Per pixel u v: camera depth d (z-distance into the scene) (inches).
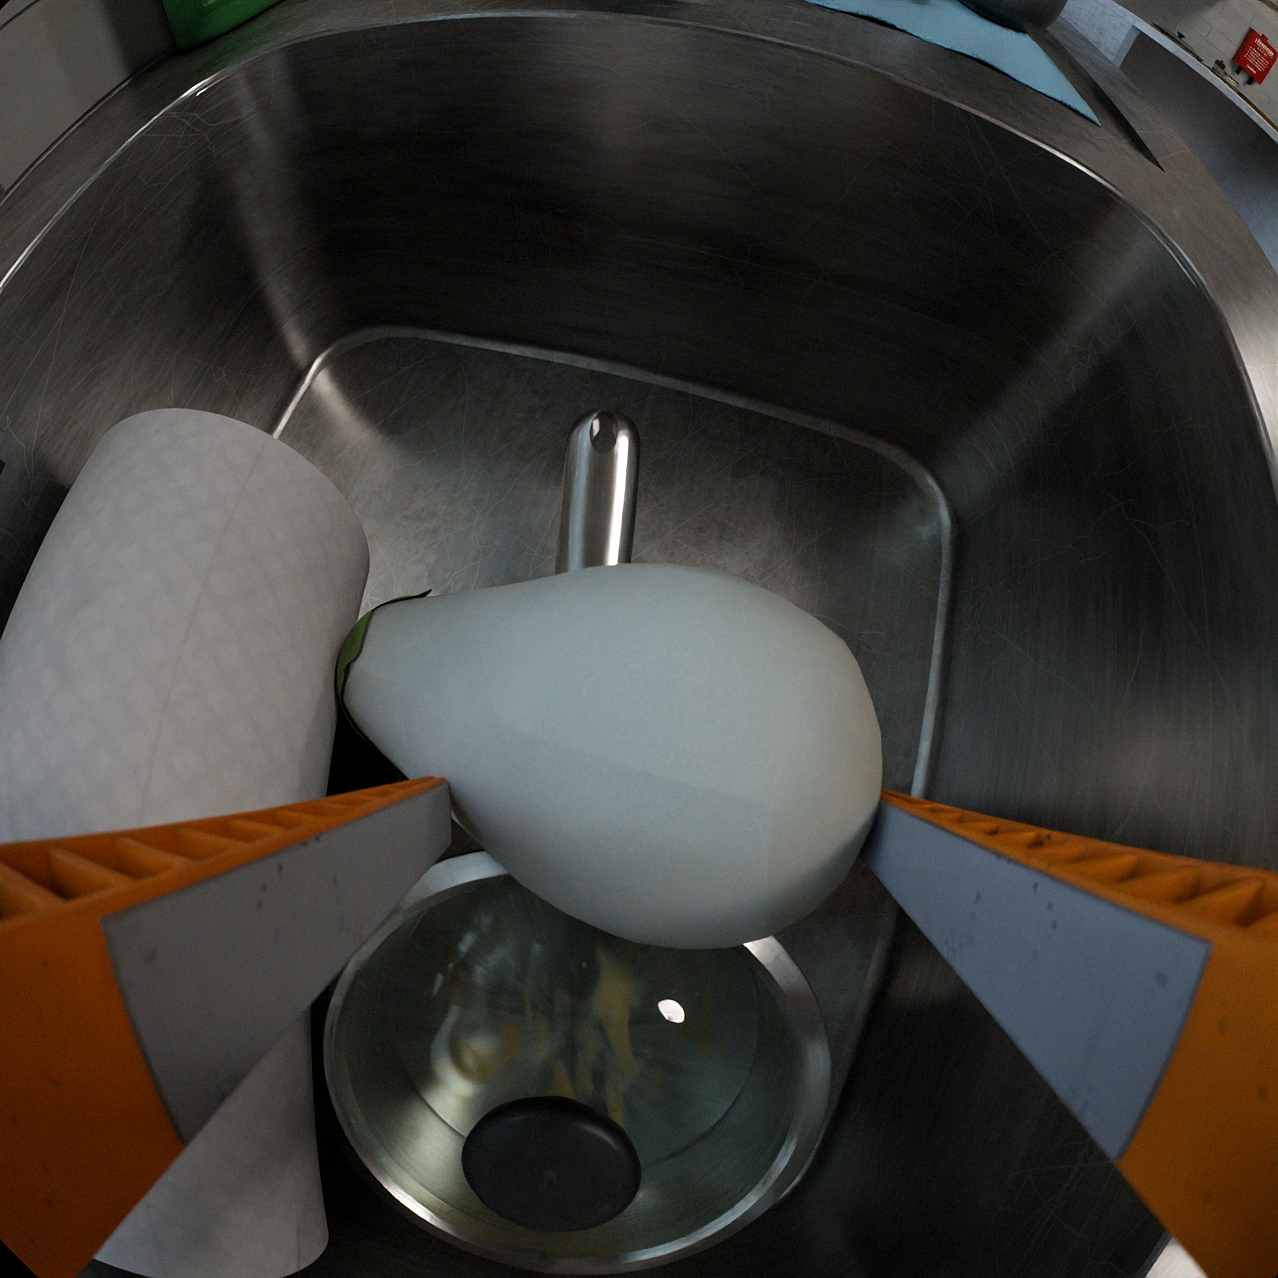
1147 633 5.61
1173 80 16.97
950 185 6.32
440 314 11.21
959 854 2.94
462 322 11.34
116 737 3.86
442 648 4.98
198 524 5.15
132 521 4.69
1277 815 3.15
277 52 5.16
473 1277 4.67
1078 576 7.19
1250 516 4.17
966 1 7.95
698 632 3.90
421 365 11.43
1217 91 15.50
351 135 7.15
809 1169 7.55
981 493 10.33
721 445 11.35
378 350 11.50
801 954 8.89
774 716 3.64
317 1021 5.50
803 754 3.59
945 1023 6.70
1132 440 6.36
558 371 11.58
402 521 10.43
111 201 4.64
